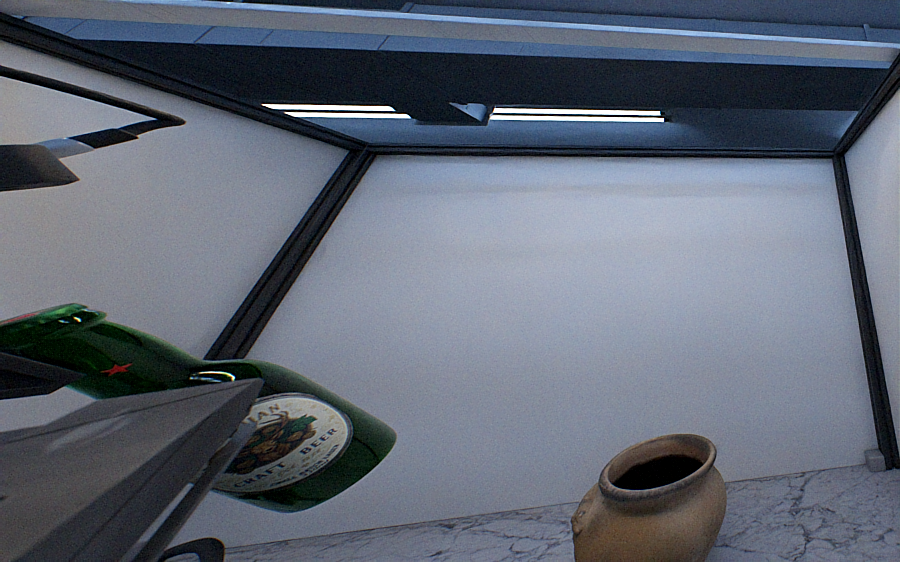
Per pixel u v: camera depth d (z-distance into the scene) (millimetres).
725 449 582
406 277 652
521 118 1690
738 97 1274
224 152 559
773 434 601
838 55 519
